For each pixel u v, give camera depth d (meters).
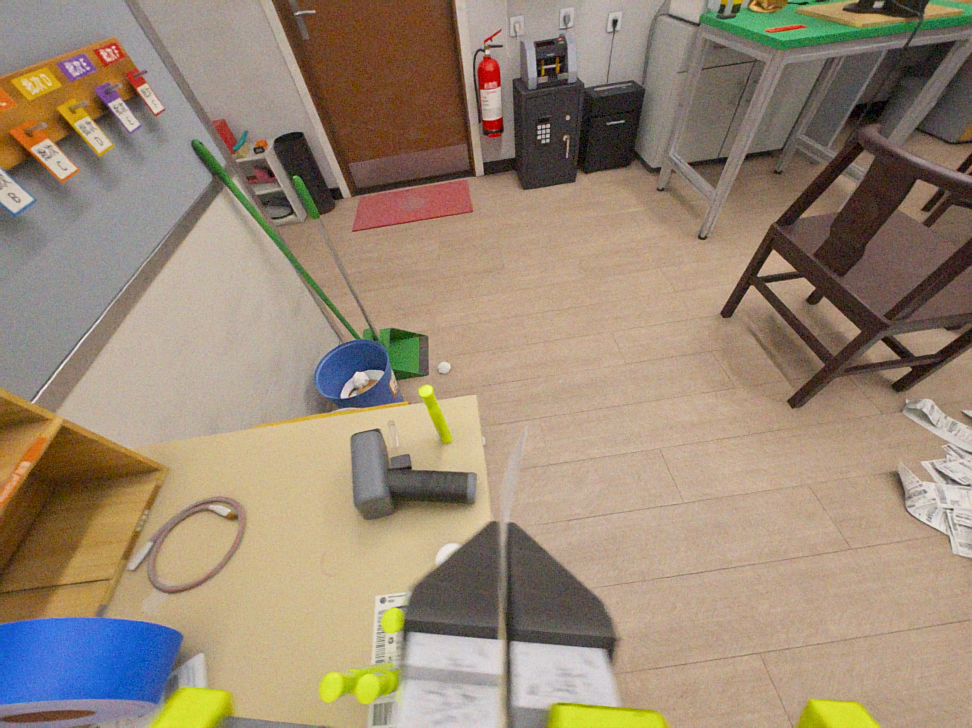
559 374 1.479
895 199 0.857
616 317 1.639
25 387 0.498
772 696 0.832
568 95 2.056
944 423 1.174
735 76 1.989
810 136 2.249
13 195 0.488
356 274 2.077
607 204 2.242
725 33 1.521
